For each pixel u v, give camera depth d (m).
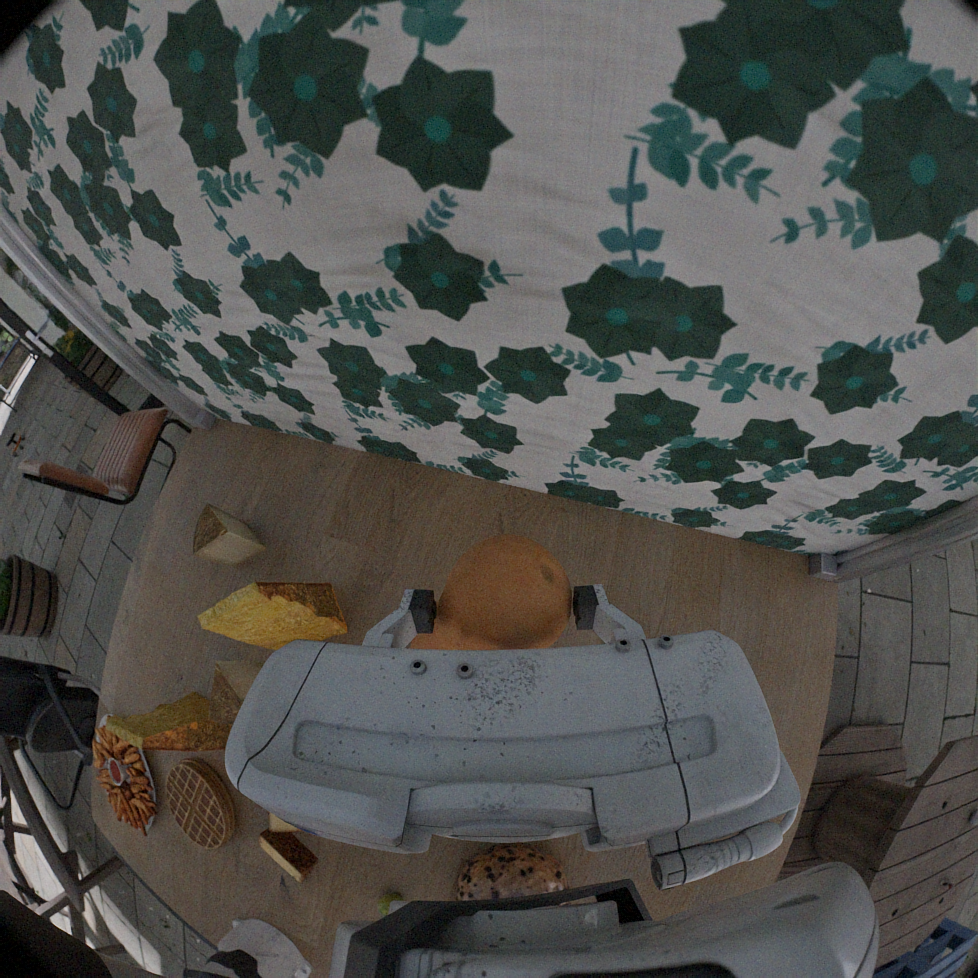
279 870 0.308
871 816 0.481
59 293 0.237
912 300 0.109
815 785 0.744
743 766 0.073
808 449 0.270
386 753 0.090
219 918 0.226
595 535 0.529
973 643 0.806
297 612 0.400
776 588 0.472
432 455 0.544
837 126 0.062
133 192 0.140
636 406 0.308
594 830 0.085
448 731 0.096
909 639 0.923
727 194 0.122
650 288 0.195
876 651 0.940
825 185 0.090
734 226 0.136
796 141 0.080
